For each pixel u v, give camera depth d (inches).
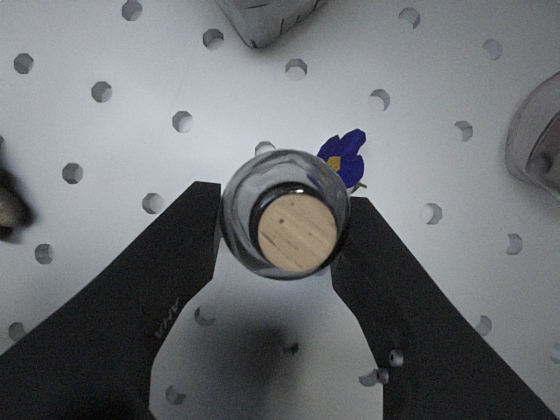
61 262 8.11
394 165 7.98
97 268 8.11
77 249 8.10
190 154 8.03
